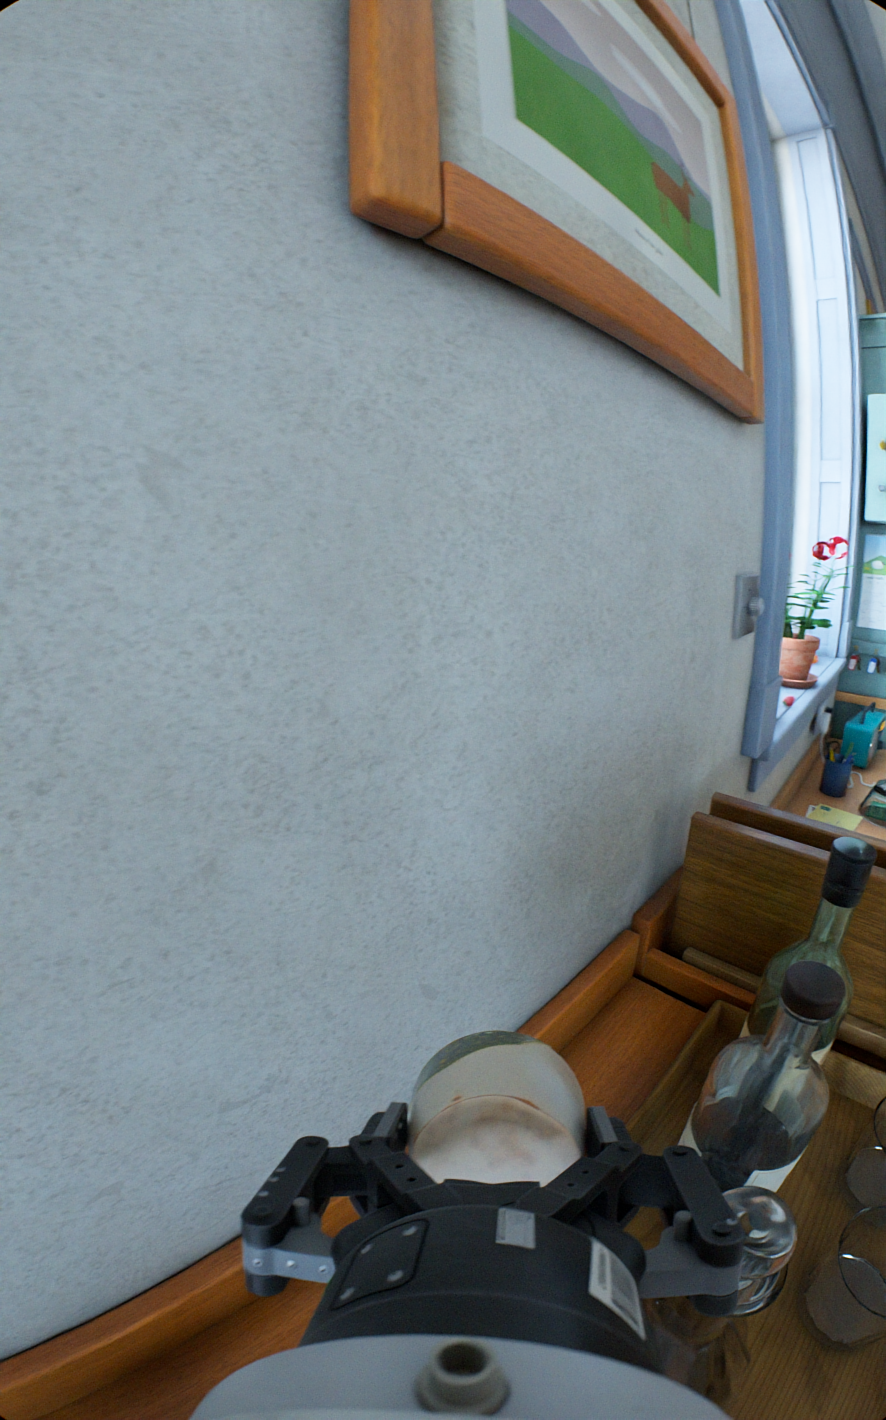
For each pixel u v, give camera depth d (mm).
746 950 536
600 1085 458
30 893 174
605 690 442
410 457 260
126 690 191
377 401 239
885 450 1254
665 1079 414
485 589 318
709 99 397
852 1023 437
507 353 290
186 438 185
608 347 359
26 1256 173
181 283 165
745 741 790
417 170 187
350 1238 106
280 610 230
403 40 158
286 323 199
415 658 291
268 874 252
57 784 177
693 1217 106
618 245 321
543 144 249
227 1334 240
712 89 383
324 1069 304
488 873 378
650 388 411
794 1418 153
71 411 153
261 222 177
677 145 359
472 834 356
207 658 212
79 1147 196
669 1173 133
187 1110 238
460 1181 138
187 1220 245
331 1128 319
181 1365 212
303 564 233
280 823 252
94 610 176
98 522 170
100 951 198
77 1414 159
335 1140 325
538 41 223
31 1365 156
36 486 152
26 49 90
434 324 250
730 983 535
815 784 1293
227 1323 248
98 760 187
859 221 1461
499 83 215
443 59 188
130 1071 213
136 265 152
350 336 221
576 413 346
